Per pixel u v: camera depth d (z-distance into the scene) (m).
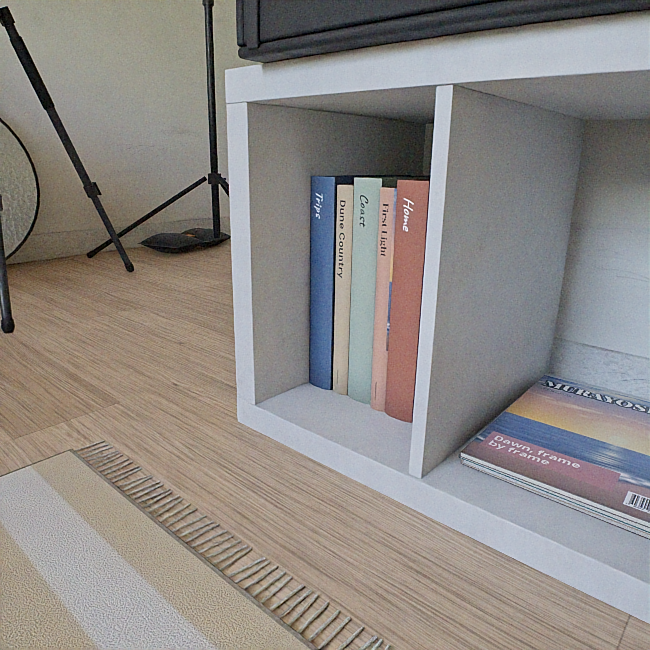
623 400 0.680
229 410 0.773
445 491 0.527
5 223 1.685
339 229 0.679
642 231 0.713
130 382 0.863
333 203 0.676
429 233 0.476
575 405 0.665
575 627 0.412
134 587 0.439
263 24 0.503
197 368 0.926
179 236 2.010
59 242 1.920
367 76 0.478
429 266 0.484
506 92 0.469
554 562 0.459
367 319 0.680
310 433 0.641
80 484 0.579
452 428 0.580
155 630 0.398
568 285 0.797
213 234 2.045
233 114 0.610
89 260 1.885
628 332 0.754
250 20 0.507
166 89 2.124
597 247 0.757
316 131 0.685
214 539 0.508
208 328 1.145
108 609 0.416
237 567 0.473
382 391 0.686
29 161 1.740
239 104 0.599
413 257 0.605
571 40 0.361
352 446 0.609
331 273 0.704
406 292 0.622
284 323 0.717
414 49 0.441
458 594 0.446
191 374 0.900
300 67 0.527
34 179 1.753
